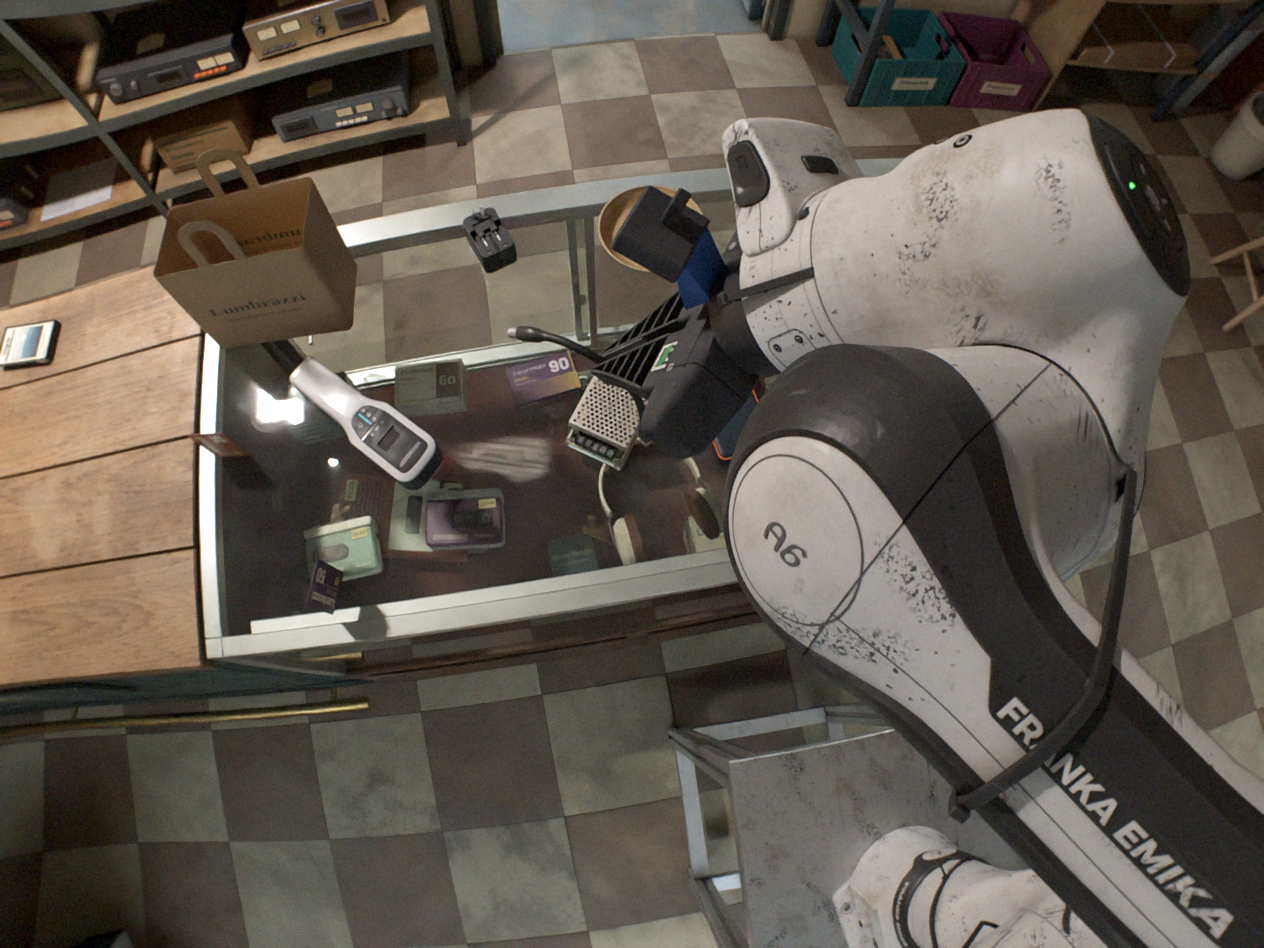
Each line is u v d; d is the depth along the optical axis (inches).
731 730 61.84
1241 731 67.43
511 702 66.93
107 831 59.41
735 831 31.60
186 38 62.52
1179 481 76.94
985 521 6.52
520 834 63.09
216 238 33.17
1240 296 86.98
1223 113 99.95
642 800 64.64
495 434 55.38
